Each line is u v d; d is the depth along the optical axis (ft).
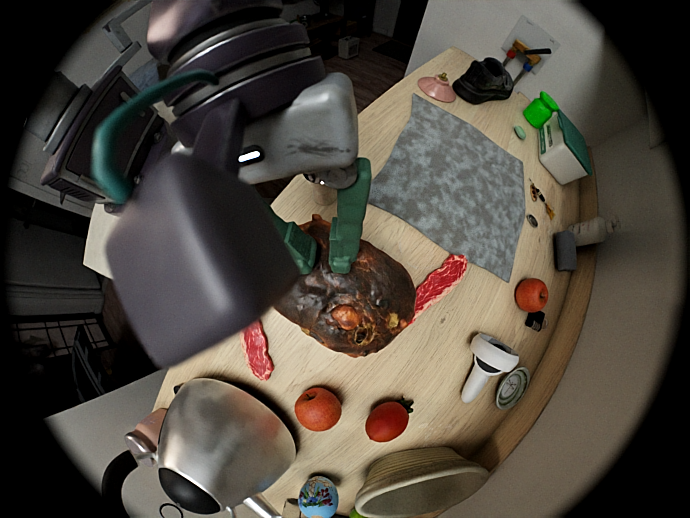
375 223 0.959
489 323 0.908
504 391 0.821
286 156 0.223
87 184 0.392
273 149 0.213
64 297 1.808
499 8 0.546
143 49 1.196
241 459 0.434
